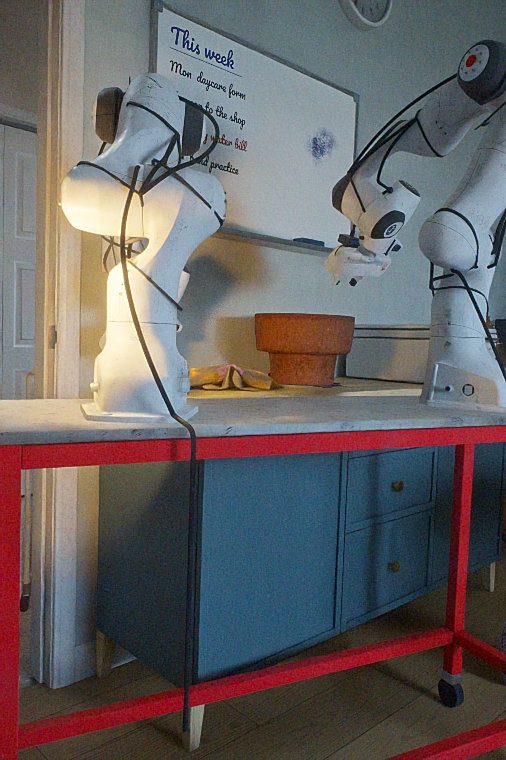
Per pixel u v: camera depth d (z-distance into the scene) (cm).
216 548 139.0
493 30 296.2
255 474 145.7
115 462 80.8
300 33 208.9
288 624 157.4
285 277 212.2
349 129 227.7
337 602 169.3
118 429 80.5
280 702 160.5
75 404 106.3
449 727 152.4
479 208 120.2
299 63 209.6
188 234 96.3
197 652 137.0
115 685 165.7
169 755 138.7
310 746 143.4
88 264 162.2
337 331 177.0
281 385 178.6
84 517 166.6
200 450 86.0
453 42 273.2
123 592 158.8
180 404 99.8
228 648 143.7
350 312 237.5
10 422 82.5
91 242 162.4
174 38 173.8
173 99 108.0
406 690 168.1
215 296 191.9
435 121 133.4
